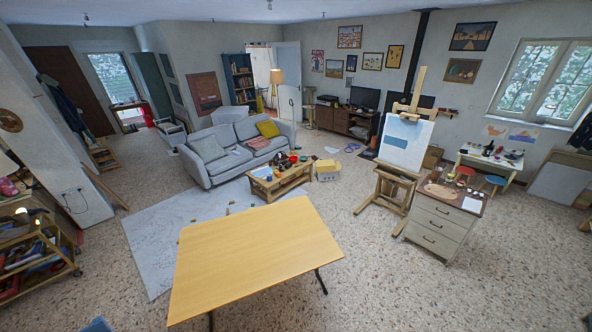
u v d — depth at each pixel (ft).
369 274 7.146
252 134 13.488
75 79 15.897
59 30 14.624
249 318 6.081
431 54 11.672
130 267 7.539
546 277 6.943
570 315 5.992
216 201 10.523
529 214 9.393
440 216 6.716
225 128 12.207
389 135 7.917
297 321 5.993
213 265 4.940
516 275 7.020
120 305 6.450
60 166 7.902
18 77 6.828
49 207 7.898
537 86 9.757
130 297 6.648
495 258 7.570
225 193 11.077
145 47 16.537
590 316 5.671
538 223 8.935
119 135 18.433
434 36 11.265
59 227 7.783
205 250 5.299
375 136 14.833
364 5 8.804
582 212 9.436
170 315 4.051
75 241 8.439
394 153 8.070
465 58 10.749
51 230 7.574
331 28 15.170
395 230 8.503
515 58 9.883
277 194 10.304
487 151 10.504
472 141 11.963
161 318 6.124
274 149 13.167
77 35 15.274
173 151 15.160
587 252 7.707
